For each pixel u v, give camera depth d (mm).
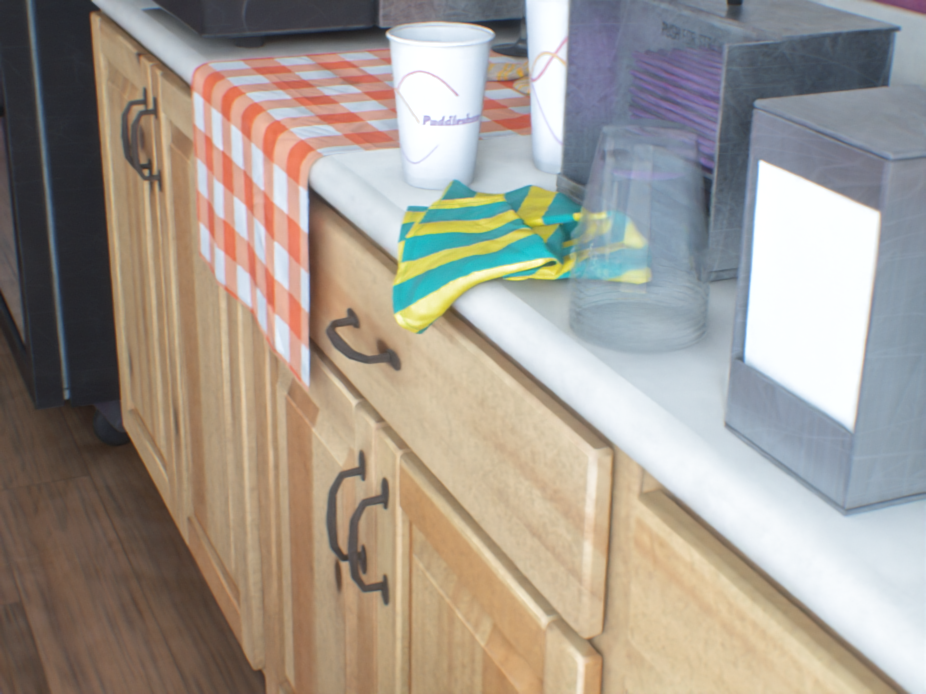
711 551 861
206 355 1967
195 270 1956
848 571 721
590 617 1024
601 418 913
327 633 1620
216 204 1691
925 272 726
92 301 2662
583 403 932
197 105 1723
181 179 1955
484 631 1209
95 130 2556
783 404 799
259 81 1645
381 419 1384
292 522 1689
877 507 771
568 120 1247
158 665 2204
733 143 1046
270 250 1518
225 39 1856
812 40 1041
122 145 2289
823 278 758
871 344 728
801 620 797
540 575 1076
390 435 1354
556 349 974
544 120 1314
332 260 1416
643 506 919
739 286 823
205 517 2118
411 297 1110
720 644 858
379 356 1292
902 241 713
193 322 2011
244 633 1987
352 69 1708
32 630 2283
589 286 1070
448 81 1235
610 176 1283
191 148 1910
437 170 1271
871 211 715
